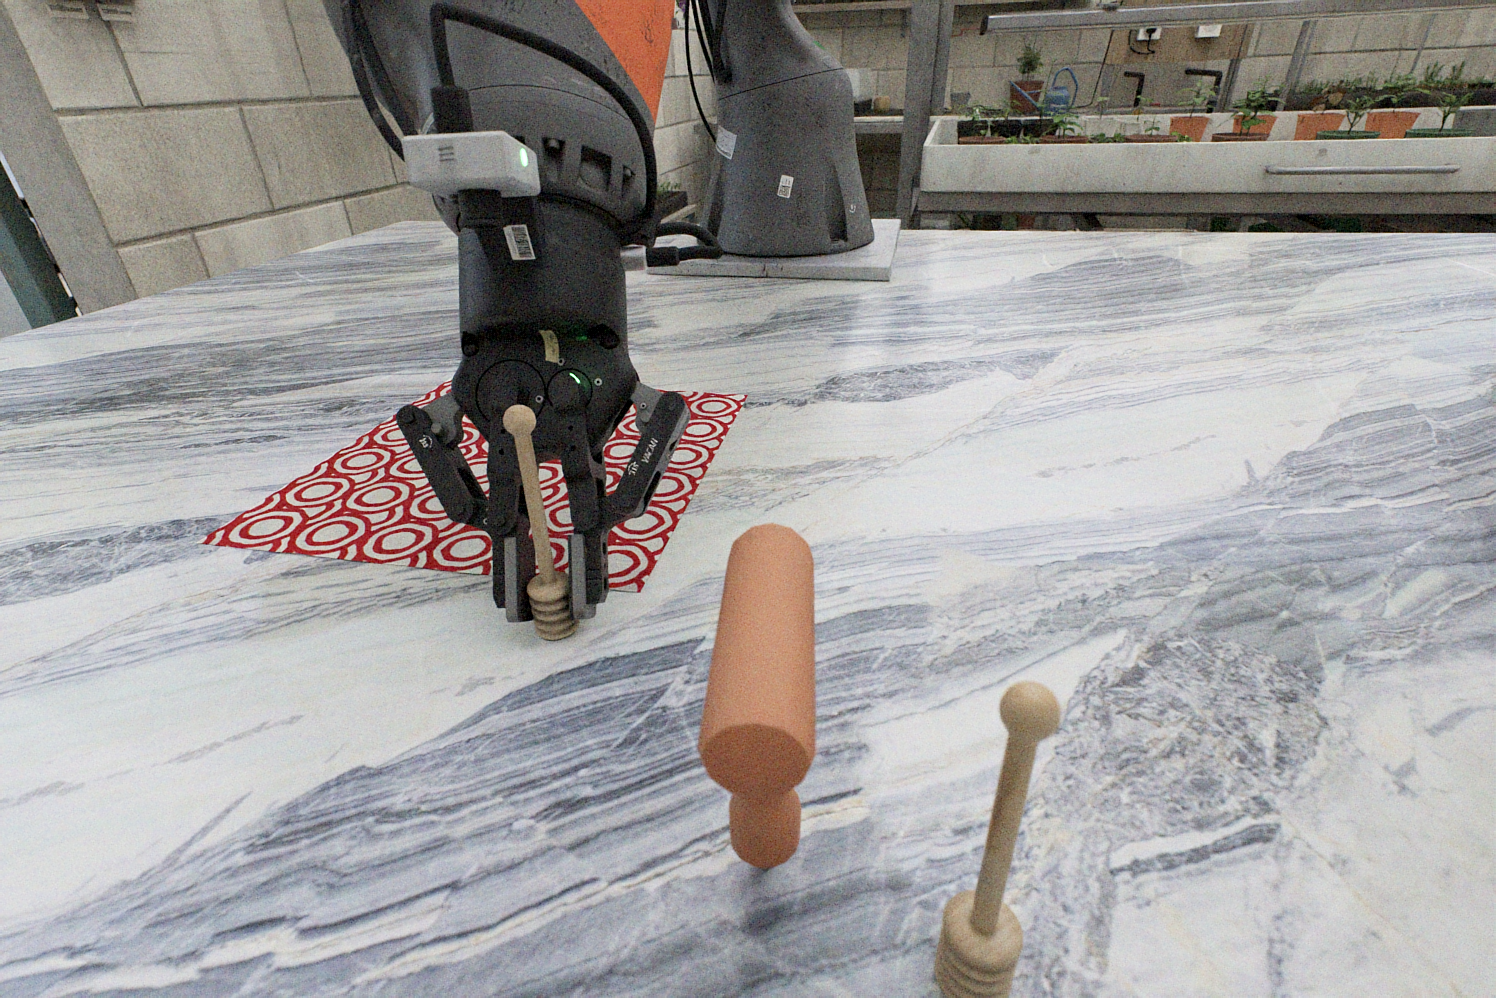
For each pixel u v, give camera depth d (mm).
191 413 578
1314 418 524
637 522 424
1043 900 231
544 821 258
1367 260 897
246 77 1496
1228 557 384
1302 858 241
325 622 355
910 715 296
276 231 1593
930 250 1014
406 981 215
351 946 224
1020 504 433
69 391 624
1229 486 446
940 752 280
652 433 330
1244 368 609
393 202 1911
